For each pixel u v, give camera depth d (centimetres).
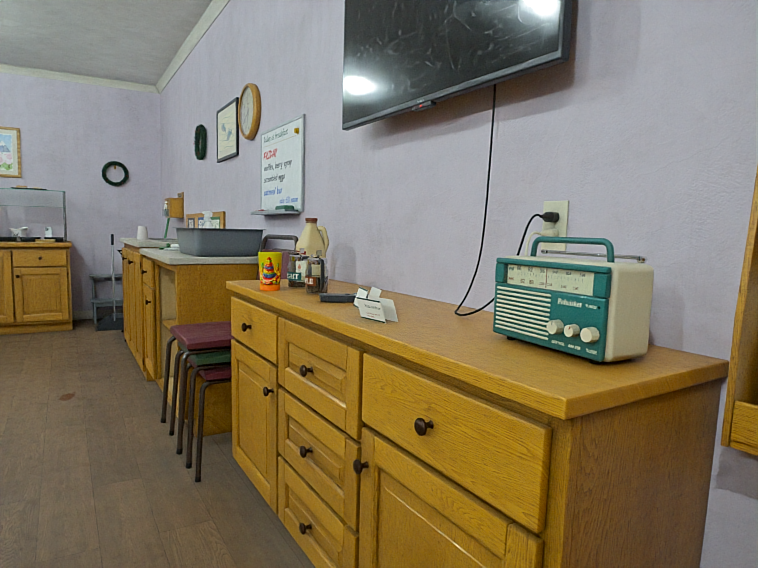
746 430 75.6
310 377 138.4
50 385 327.6
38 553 158.9
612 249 84.6
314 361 135.2
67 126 534.5
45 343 442.6
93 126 547.0
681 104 93.9
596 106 109.2
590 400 68.1
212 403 255.8
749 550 86.4
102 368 370.8
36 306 475.5
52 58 477.7
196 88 423.6
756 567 85.5
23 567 151.9
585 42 110.8
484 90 137.9
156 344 303.6
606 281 79.2
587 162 111.7
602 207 109.0
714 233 90.0
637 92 101.2
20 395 306.4
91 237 557.7
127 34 415.9
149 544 166.3
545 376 75.6
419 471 95.1
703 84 90.5
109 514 182.9
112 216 566.3
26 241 487.0
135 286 362.0
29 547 161.7
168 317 303.9
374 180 187.9
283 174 260.8
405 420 98.5
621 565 78.8
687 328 94.7
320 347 130.2
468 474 83.4
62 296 485.7
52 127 527.6
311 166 234.2
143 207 581.9
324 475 132.1
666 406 80.5
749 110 84.4
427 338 101.0
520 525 76.8
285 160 257.9
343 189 208.6
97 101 546.3
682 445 84.6
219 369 211.7
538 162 123.3
